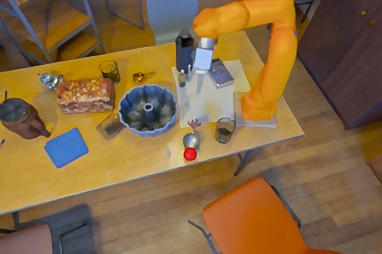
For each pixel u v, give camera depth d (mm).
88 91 1056
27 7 1897
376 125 2022
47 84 1171
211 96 1214
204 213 1207
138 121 1116
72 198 1652
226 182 1740
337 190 1737
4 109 933
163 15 1729
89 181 984
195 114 1158
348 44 1754
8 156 1026
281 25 740
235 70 1306
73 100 1049
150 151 1058
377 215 1660
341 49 1822
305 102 2117
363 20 1603
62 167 1010
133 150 1058
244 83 1263
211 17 725
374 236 1592
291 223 1199
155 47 1375
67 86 1070
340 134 1968
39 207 1616
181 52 1147
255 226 1188
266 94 870
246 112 1134
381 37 1514
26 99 1172
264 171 1791
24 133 1004
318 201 1694
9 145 1051
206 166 1796
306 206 1674
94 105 1085
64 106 1068
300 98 2137
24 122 951
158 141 1083
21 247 1108
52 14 1865
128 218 1599
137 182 1720
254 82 1270
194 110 1169
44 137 1075
